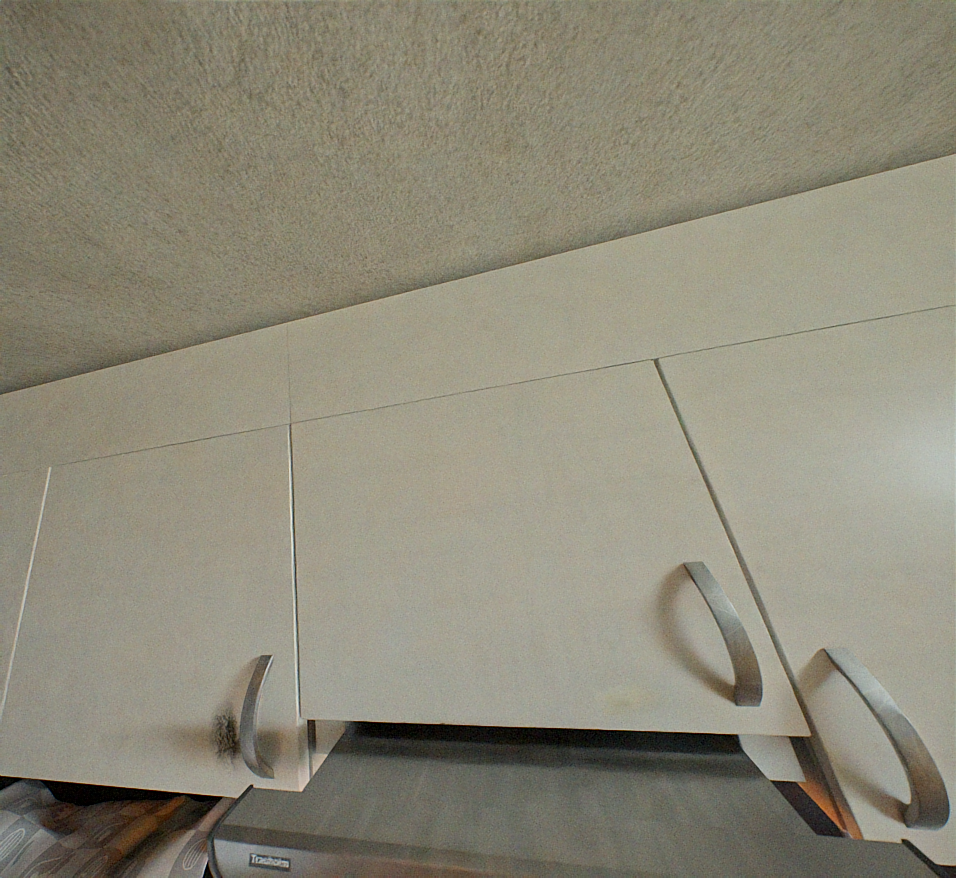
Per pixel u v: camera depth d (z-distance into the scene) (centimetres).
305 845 24.6
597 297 43.8
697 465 36.6
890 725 25.4
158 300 47.3
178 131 27.4
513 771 30.1
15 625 52.8
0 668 51.2
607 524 36.3
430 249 43.5
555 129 30.5
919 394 32.7
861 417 33.3
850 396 34.0
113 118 26.0
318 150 30.0
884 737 27.3
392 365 48.8
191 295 47.1
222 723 40.7
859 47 26.9
